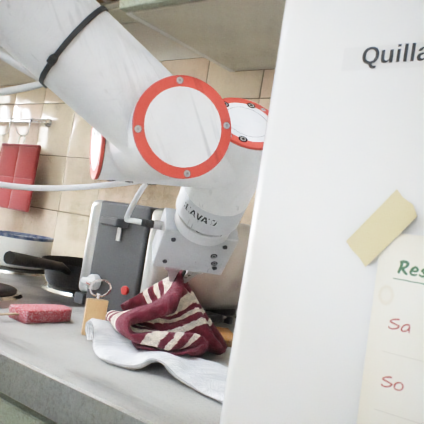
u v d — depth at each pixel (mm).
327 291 330
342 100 340
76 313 907
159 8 932
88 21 406
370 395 305
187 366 626
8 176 1609
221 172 563
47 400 554
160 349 689
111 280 890
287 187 356
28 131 1615
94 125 443
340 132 338
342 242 328
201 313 744
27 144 1577
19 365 588
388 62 325
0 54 458
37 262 945
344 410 315
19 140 1611
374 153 323
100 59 411
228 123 440
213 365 654
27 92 1702
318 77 352
